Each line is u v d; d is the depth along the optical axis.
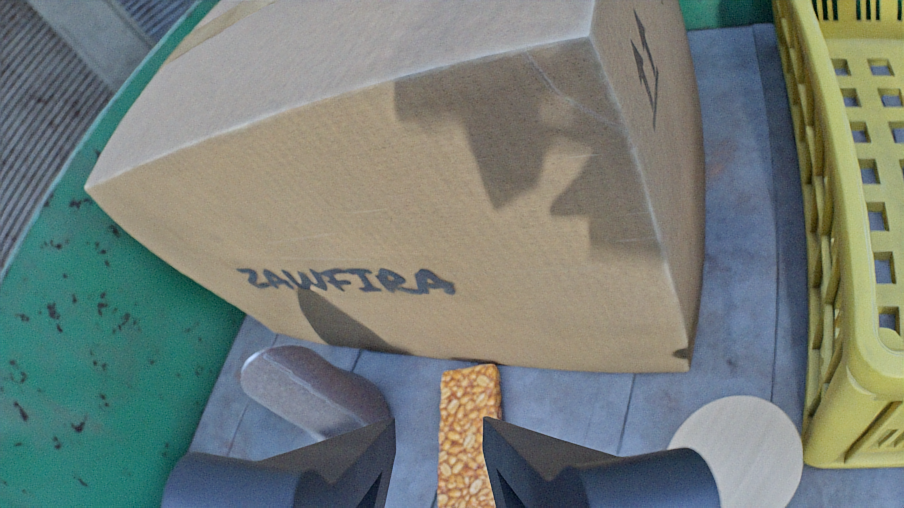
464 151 0.193
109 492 0.406
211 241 0.342
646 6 0.212
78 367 0.398
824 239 0.235
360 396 0.379
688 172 0.286
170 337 0.490
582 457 0.090
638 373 0.335
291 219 0.276
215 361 0.537
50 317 0.377
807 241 0.299
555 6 0.154
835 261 0.189
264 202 0.269
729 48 0.458
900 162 0.294
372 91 0.179
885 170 0.295
